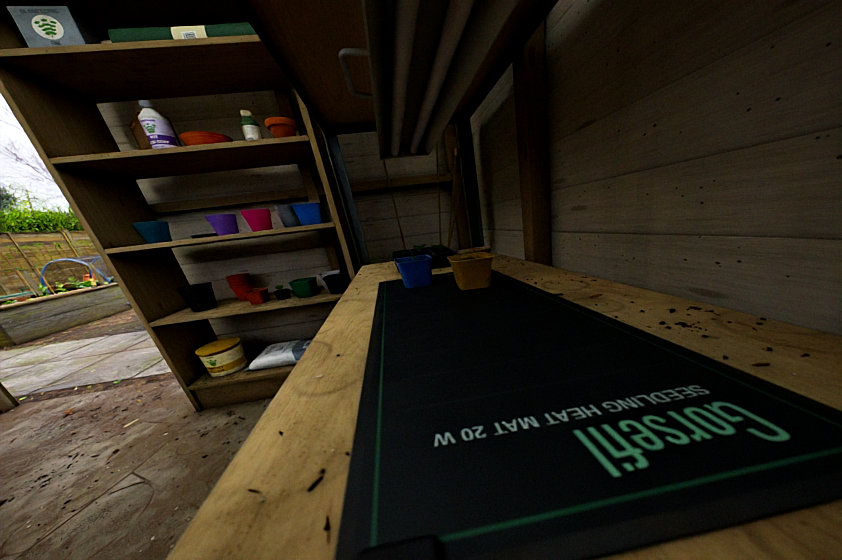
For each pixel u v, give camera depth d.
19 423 1.129
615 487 0.108
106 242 0.848
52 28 0.706
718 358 0.186
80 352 1.958
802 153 0.227
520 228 0.750
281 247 1.193
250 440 0.162
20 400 1.343
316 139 0.821
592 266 0.506
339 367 0.237
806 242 0.236
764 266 0.267
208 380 1.049
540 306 0.318
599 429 0.136
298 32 0.409
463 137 0.828
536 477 0.116
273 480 0.133
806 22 0.210
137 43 0.695
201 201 1.055
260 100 1.015
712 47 0.270
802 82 0.220
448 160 1.130
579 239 0.520
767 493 0.100
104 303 3.101
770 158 0.246
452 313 0.330
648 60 0.329
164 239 0.904
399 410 0.168
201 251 1.156
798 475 0.104
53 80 0.779
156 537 0.606
